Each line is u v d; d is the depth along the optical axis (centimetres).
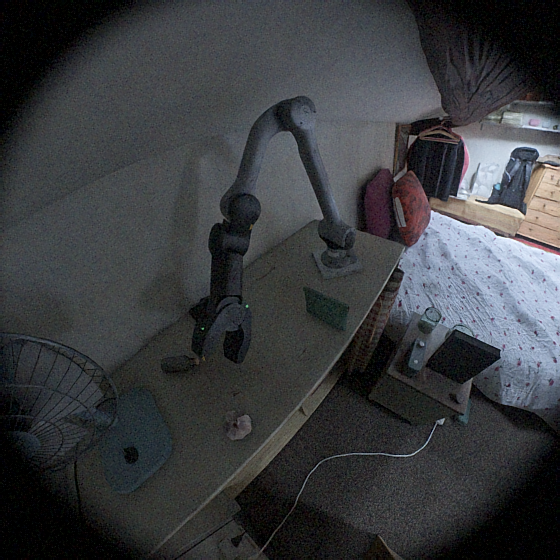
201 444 29.9
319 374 38.9
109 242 35.1
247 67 23.0
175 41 13.1
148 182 37.0
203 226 53.0
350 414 91.2
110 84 13.5
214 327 31.6
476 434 64.1
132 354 47.6
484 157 177.3
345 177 101.5
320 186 43.2
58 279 28.2
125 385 40.4
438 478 56.3
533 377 50.0
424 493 53.5
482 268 99.2
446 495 50.0
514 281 84.6
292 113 28.4
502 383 59.3
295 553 45.4
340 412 93.1
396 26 20.5
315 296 44.7
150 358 46.6
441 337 68.8
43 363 14.1
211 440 30.5
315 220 91.6
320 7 14.8
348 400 97.4
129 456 23.9
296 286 60.1
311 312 49.9
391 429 80.1
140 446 26.5
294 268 66.7
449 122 138.0
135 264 41.7
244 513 59.5
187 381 40.9
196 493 22.9
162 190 40.3
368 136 105.0
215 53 17.5
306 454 79.1
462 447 62.4
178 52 14.7
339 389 103.3
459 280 95.9
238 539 38.8
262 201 65.8
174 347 48.8
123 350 45.0
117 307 41.0
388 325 98.9
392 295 60.1
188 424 33.1
